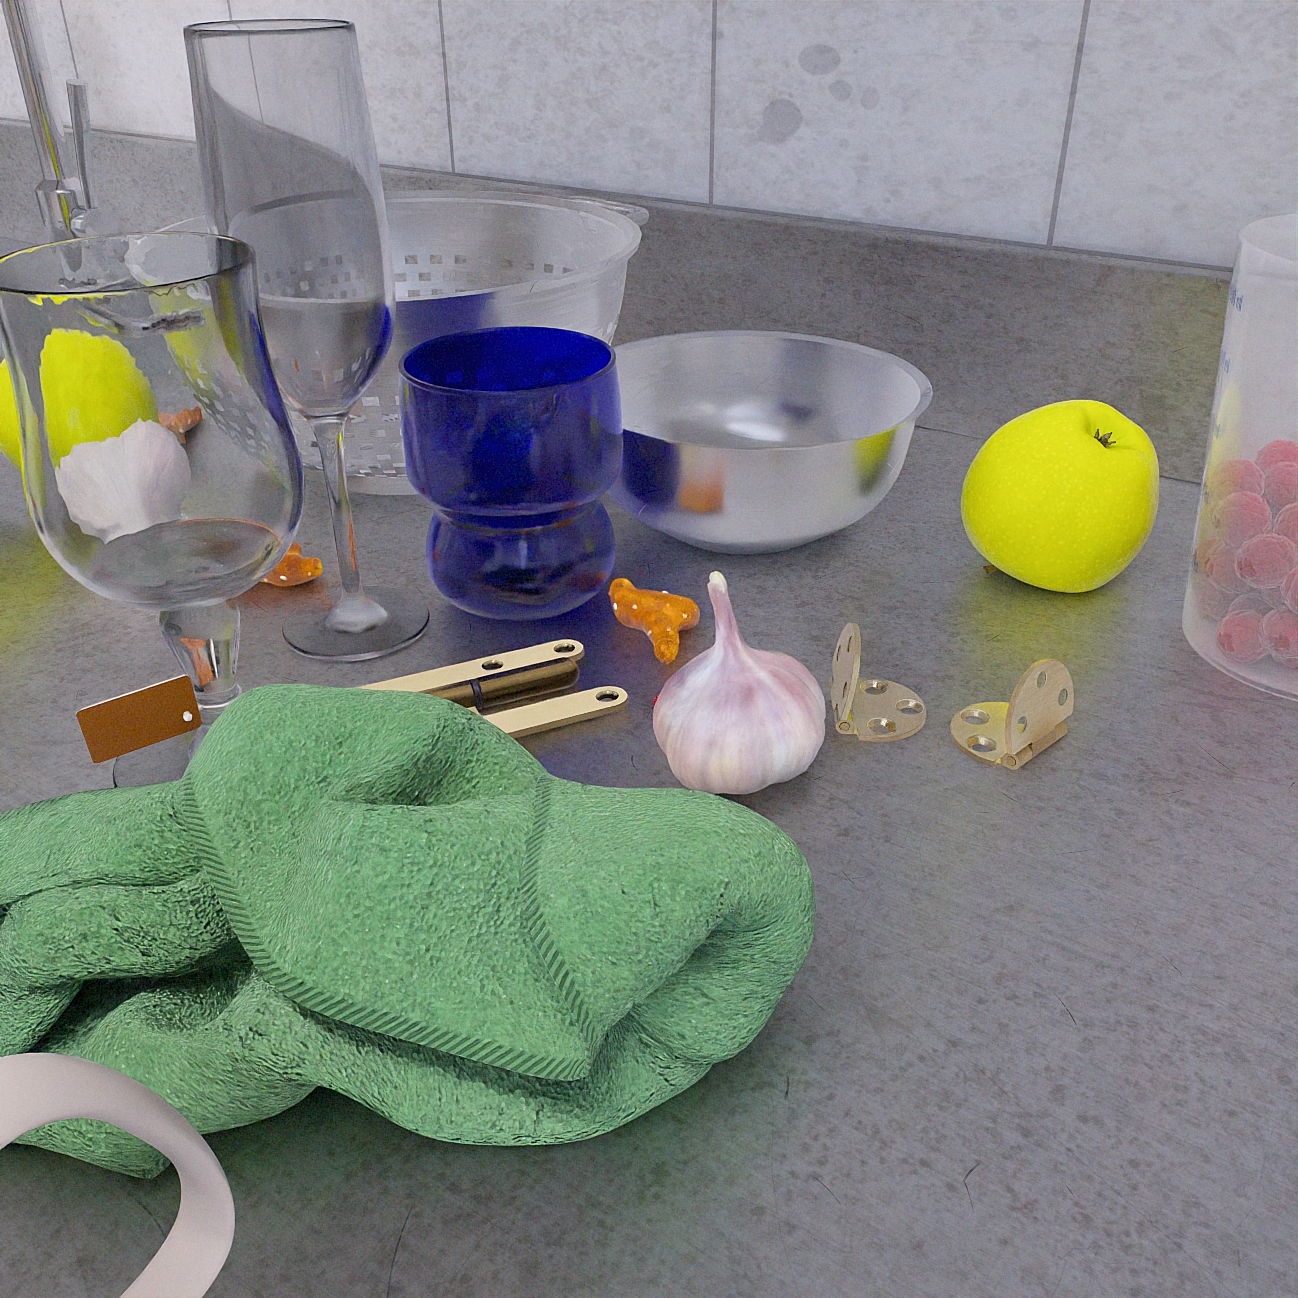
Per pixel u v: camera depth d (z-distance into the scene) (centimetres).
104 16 93.6
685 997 27.9
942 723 42.7
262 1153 27.9
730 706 37.0
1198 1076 29.6
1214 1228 26.1
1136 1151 27.8
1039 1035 30.7
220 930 29.7
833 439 59.8
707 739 37.1
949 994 31.9
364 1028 28.1
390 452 54.9
